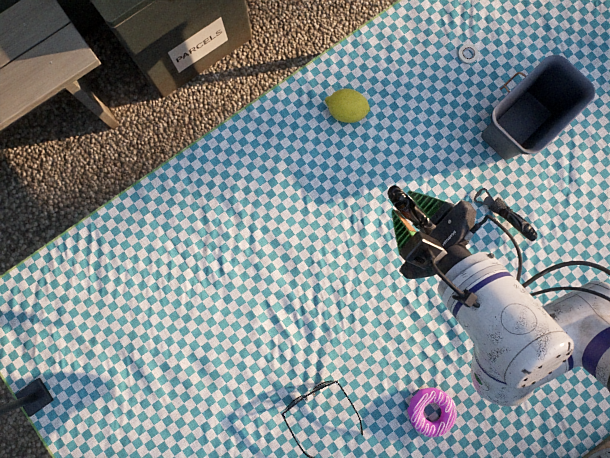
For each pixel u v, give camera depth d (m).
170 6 1.505
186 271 1.142
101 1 1.411
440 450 1.095
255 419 1.103
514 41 1.208
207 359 1.119
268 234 1.152
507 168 1.171
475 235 1.152
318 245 1.149
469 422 1.102
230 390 1.111
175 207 1.160
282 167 1.171
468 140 1.179
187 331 1.126
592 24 1.213
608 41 1.208
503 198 1.162
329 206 1.160
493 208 1.135
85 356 1.120
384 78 1.197
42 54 1.509
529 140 1.136
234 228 1.154
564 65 1.060
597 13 1.217
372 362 1.118
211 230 1.154
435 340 1.123
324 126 1.183
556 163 1.172
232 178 1.168
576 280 1.139
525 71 1.199
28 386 1.100
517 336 0.629
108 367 1.117
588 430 1.100
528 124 1.179
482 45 1.207
